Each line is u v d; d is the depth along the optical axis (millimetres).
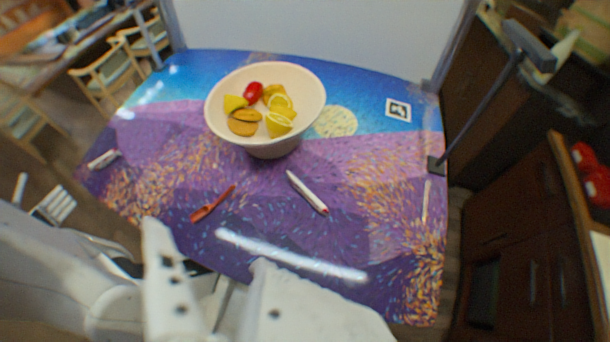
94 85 1337
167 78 831
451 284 1006
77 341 685
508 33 261
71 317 143
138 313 237
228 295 674
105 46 1669
